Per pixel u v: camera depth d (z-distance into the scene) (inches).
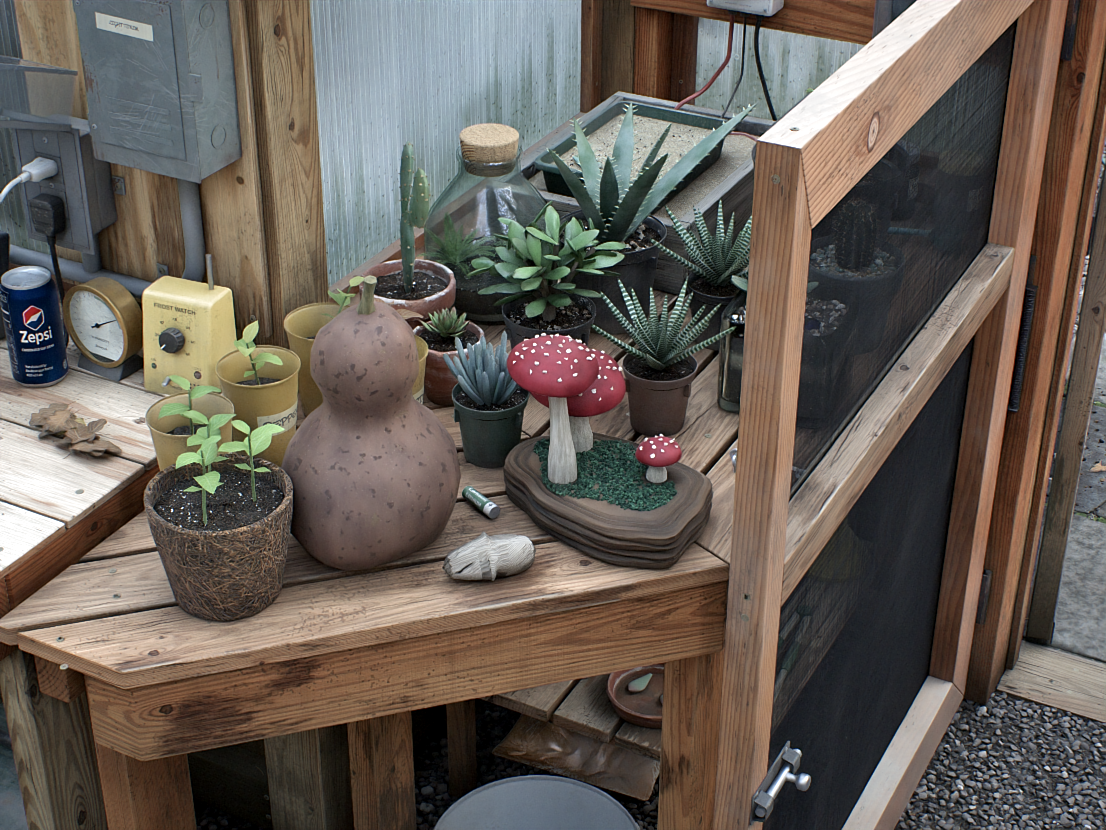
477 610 67.02
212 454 64.30
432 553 70.01
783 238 58.51
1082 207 95.53
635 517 68.99
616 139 85.67
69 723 72.65
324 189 83.72
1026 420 98.64
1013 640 109.88
